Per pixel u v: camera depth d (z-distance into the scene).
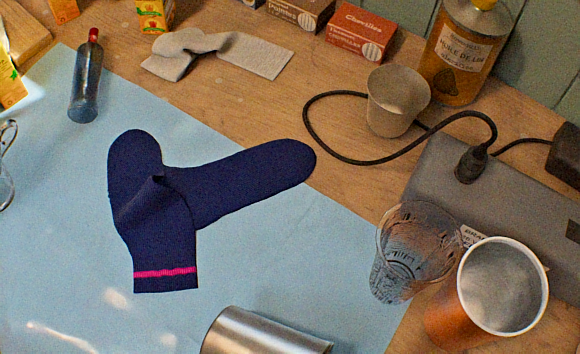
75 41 0.644
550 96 0.629
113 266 0.482
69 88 0.598
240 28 0.669
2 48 0.506
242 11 0.688
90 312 0.456
